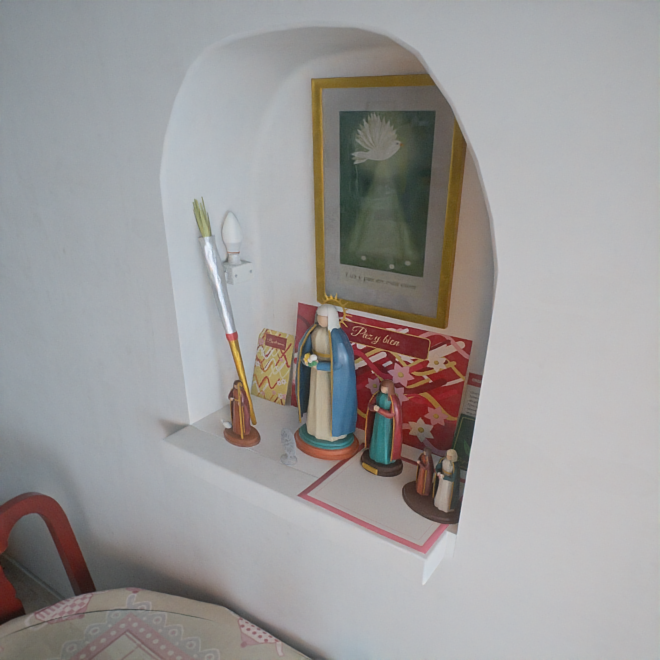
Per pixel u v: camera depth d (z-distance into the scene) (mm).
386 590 903
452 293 852
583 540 659
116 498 1353
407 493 838
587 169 507
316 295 1007
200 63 713
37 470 1581
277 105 894
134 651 1071
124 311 1021
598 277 537
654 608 640
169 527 1252
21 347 1329
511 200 555
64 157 945
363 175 845
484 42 515
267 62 785
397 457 889
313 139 858
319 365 871
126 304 1009
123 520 1379
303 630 1096
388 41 697
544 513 675
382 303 925
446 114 737
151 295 956
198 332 991
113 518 1409
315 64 829
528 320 593
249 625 1124
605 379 571
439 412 928
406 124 773
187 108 774
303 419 1063
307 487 864
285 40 689
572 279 551
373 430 891
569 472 635
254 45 703
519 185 546
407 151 789
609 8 453
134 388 1106
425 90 739
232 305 1045
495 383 645
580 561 672
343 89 804
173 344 974
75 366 1211
